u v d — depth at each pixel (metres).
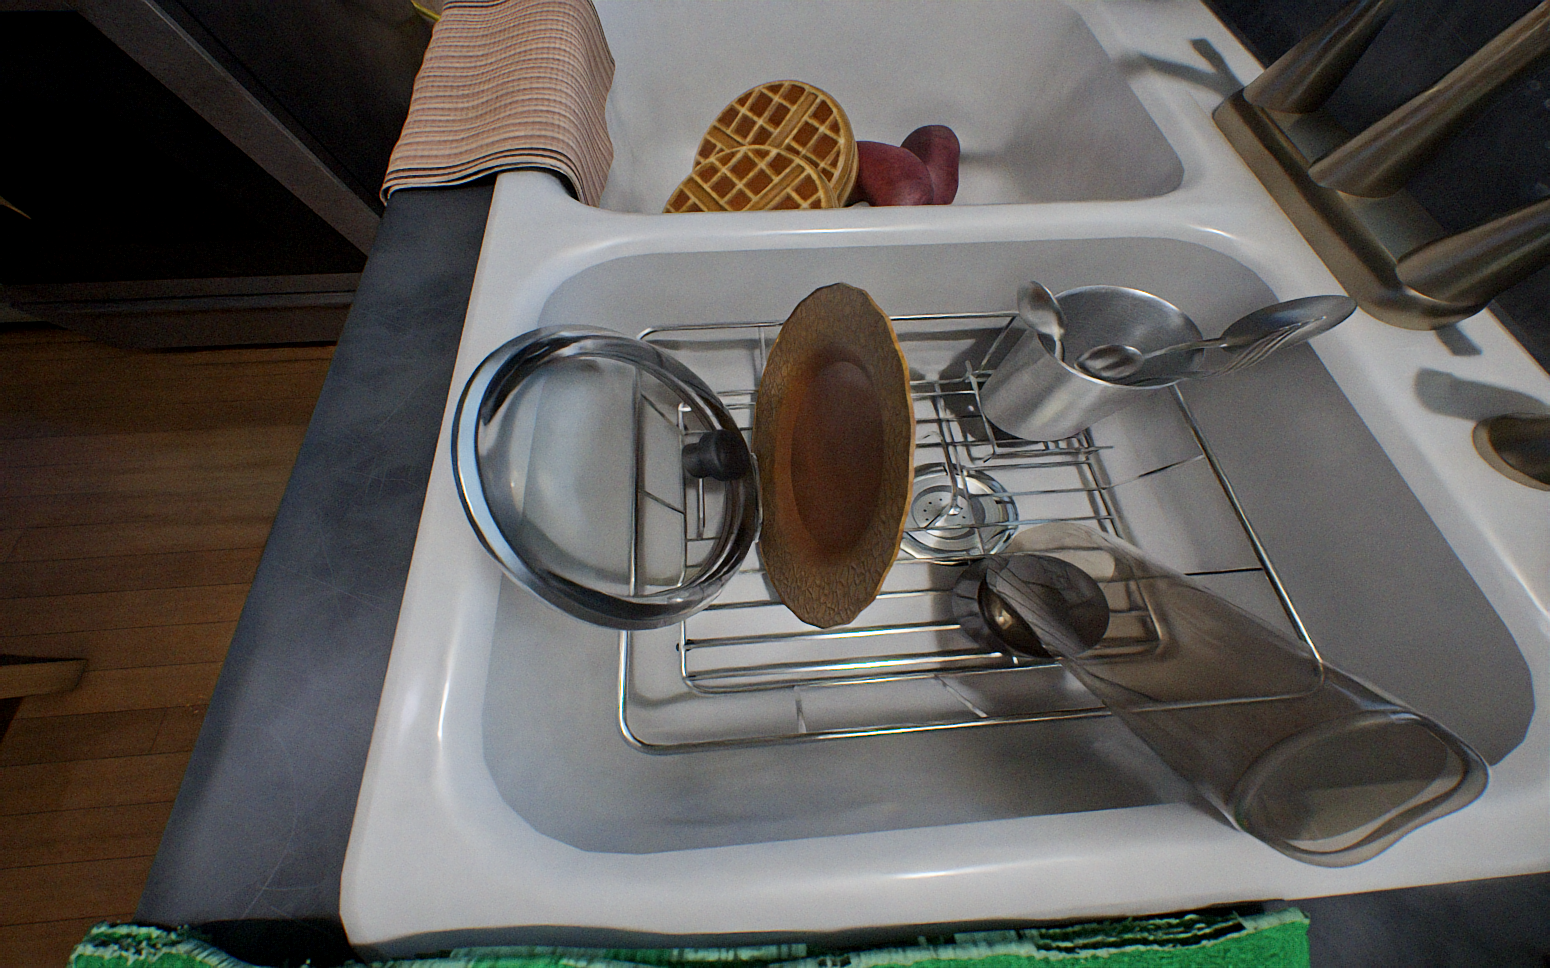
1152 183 0.390
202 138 0.650
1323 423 0.288
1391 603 0.263
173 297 0.949
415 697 0.191
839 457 0.297
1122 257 0.346
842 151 0.445
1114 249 0.338
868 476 0.261
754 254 0.319
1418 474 0.251
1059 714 0.254
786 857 0.177
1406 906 0.180
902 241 0.318
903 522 0.192
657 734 0.303
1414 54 0.336
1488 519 0.234
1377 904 0.180
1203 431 0.362
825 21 0.488
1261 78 0.337
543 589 0.219
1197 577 0.371
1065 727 0.286
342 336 0.279
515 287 0.283
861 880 0.171
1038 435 0.387
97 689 0.853
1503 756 0.202
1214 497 0.357
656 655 0.357
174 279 0.894
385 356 0.274
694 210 0.478
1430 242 0.268
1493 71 0.241
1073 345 0.386
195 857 0.177
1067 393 0.318
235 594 0.926
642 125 0.553
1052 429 0.371
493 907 0.165
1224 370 0.252
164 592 0.924
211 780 0.187
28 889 0.737
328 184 0.727
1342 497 0.281
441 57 0.387
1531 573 0.223
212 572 0.942
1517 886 0.183
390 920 0.163
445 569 0.213
